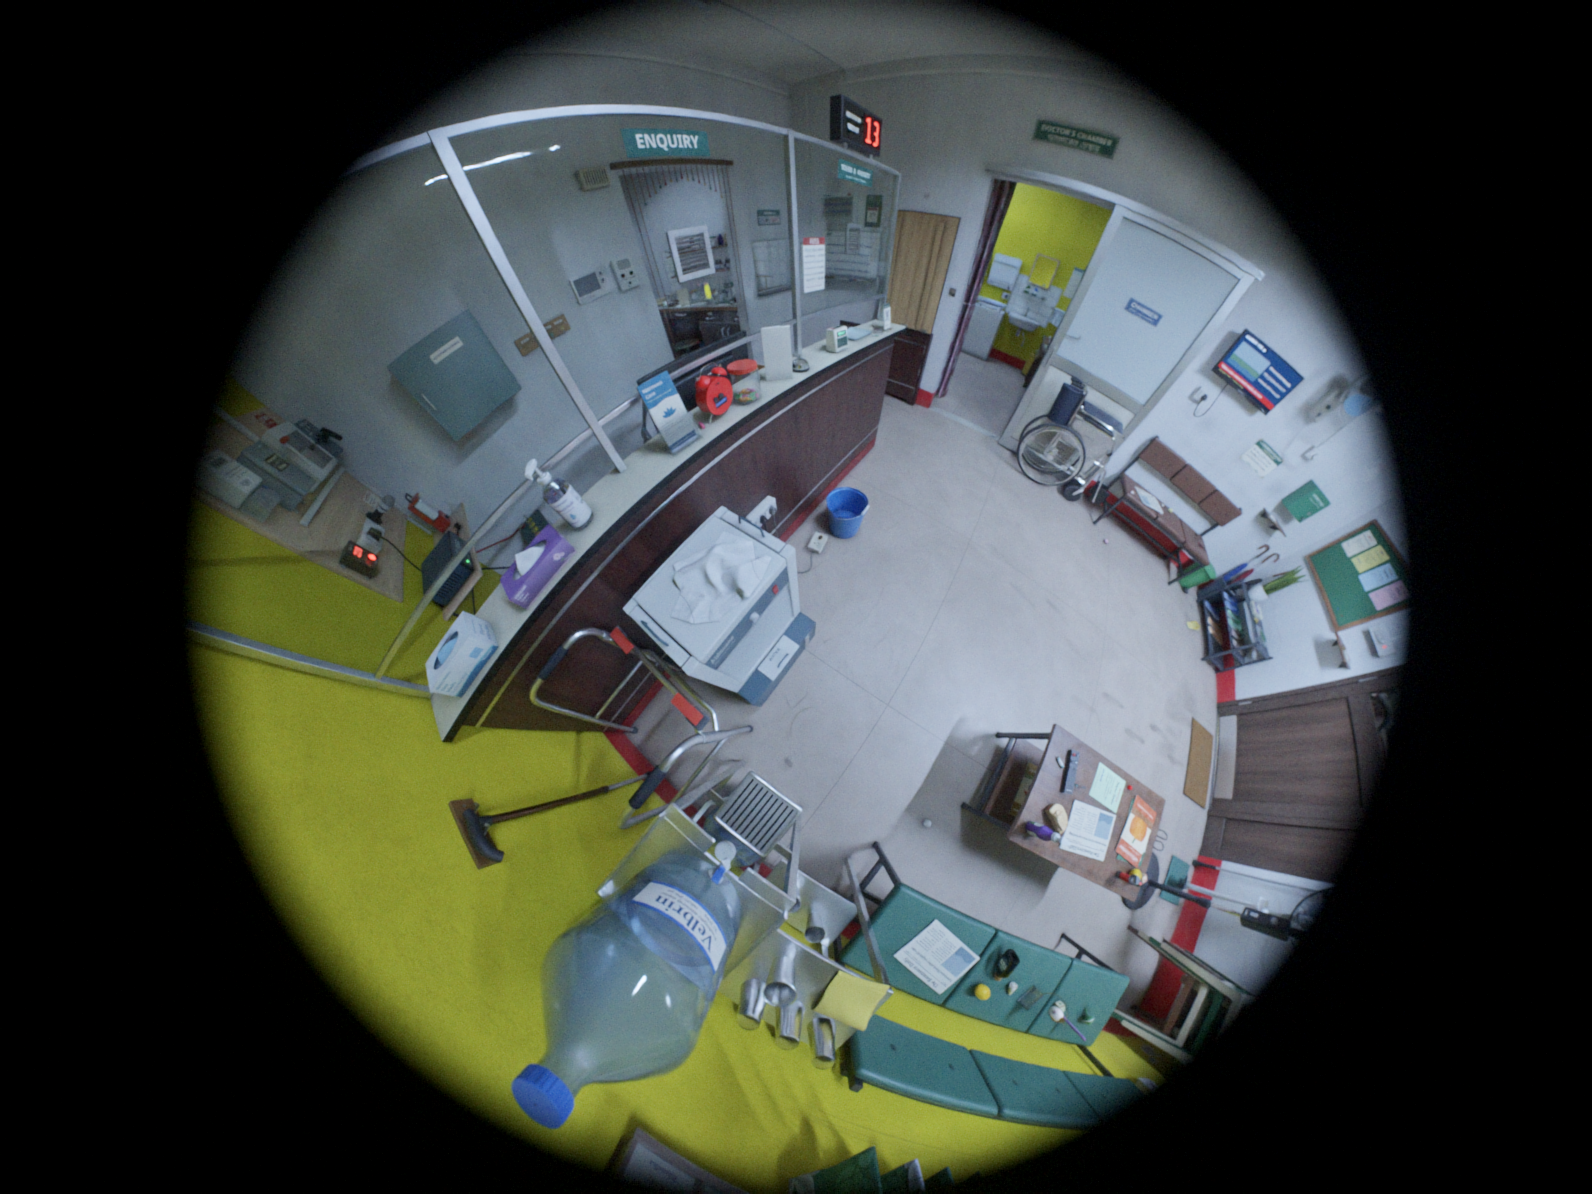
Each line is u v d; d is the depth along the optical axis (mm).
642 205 1676
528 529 1417
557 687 772
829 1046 211
